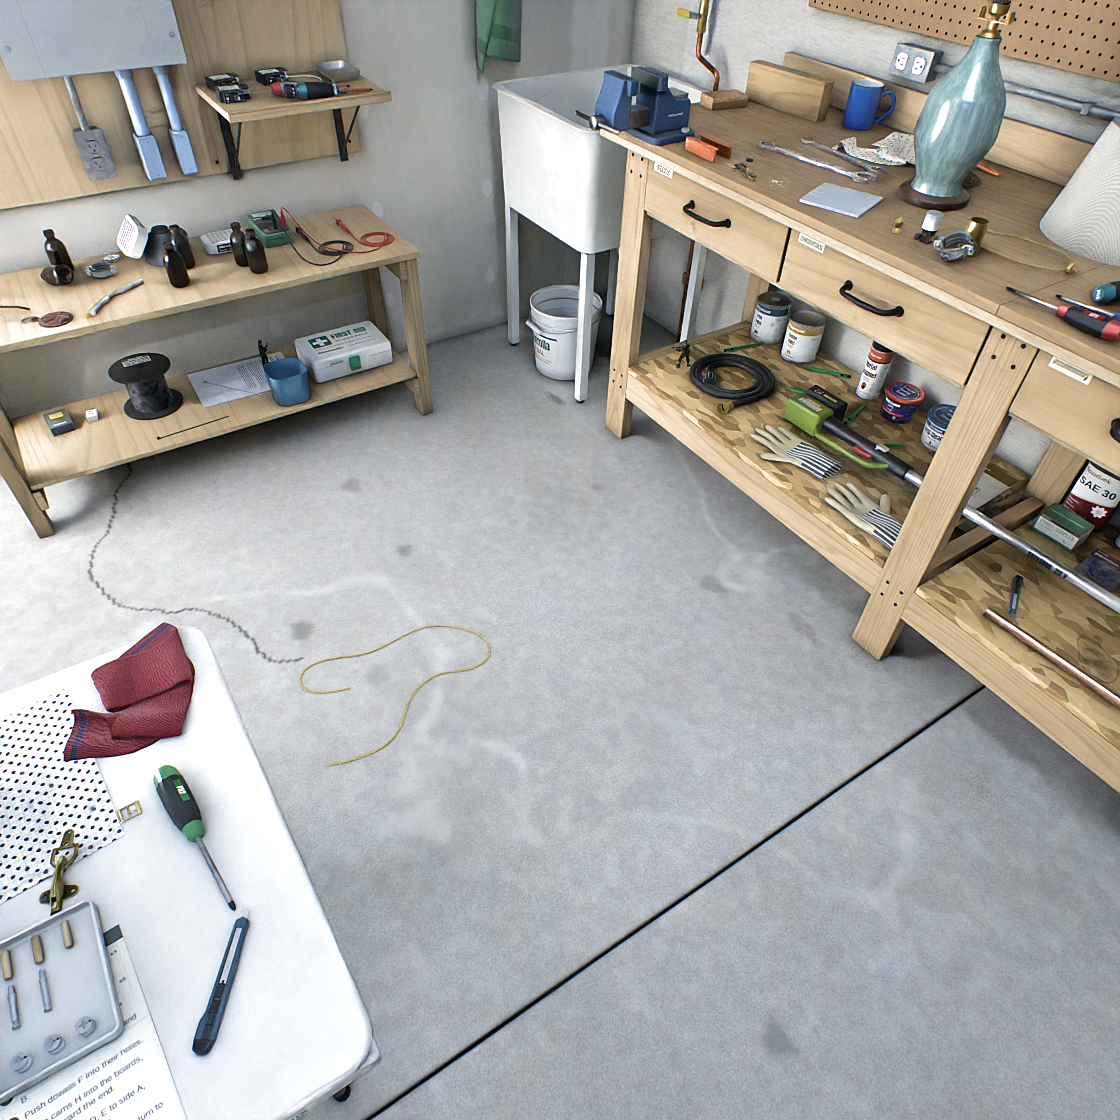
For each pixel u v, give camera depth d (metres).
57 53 1.767
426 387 2.525
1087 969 1.410
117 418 2.258
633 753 1.701
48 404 2.318
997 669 1.615
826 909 1.473
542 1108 1.238
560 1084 1.261
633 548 2.163
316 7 2.070
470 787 1.632
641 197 2.000
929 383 2.169
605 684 1.830
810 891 1.496
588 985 1.367
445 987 1.359
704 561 2.134
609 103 1.738
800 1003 1.356
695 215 1.796
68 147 1.961
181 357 2.450
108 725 0.997
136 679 1.040
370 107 2.311
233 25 1.995
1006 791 1.661
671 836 1.568
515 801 1.612
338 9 2.101
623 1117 1.232
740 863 1.532
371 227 2.319
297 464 2.386
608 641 1.923
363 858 1.517
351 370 2.450
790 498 1.951
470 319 2.961
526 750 1.698
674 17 2.446
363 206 2.432
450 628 1.939
